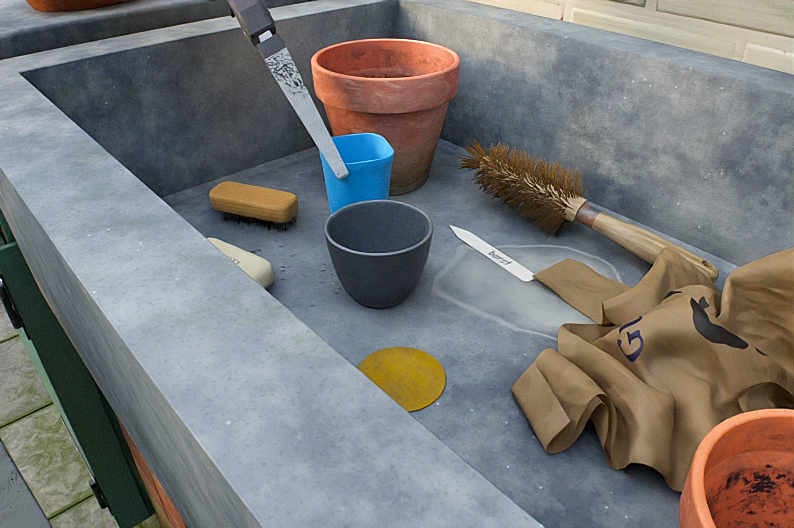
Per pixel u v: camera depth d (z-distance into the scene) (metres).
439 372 0.454
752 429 0.281
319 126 0.499
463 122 0.767
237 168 0.724
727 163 0.536
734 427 0.275
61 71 0.556
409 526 0.168
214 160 0.700
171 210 0.317
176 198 0.681
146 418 0.299
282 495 0.176
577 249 0.595
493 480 0.376
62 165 0.365
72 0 0.641
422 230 0.519
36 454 1.220
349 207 0.528
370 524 0.168
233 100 0.687
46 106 0.454
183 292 0.258
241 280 0.265
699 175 0.559
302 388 0.212
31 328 0.726
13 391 1.365
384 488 0.178
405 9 0.777
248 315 0.245
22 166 0.365
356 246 0.544
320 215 0.651
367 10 0.760
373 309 0.518
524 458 0.390
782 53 0.540
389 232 0.546
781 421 0.280
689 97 0.542
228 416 0.201
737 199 0.540
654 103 0.569
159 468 0.380
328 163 0.516
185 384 0.213
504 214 0.652
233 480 0.180
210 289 0.260
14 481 0.432
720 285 0.544
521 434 0.406
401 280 0.487
